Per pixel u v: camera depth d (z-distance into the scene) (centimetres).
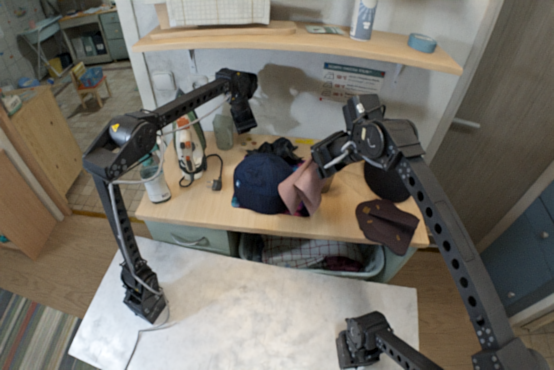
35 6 336.7
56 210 191.0
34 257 174.5
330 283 84.9
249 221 83.5
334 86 89.4
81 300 157.5
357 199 87.1
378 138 39.9
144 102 105.6
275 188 77.8
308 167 64.6
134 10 77.7
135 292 76.3
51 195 181.0
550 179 98.8
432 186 35.5
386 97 88.9
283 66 87.8
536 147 96.7
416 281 156.4
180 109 60.1
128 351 73.3
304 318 78.4
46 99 167.2
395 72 80.7
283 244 123.4
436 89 81.6
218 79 72.9
